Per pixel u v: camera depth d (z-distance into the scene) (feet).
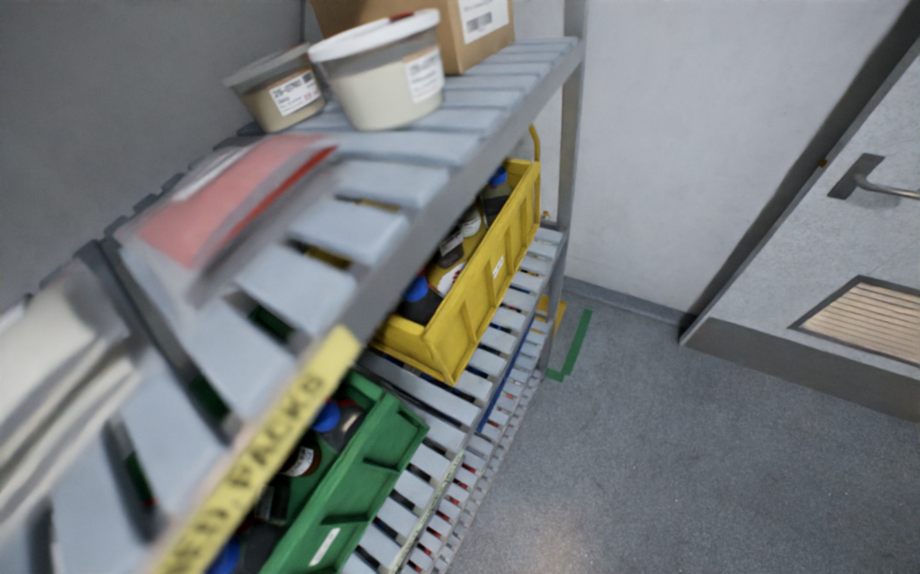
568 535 3.318
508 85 0.852
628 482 3.515
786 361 3.395
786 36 1.728
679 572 2.783
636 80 2.567
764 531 2.767
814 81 1.806
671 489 3.322
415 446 1.382
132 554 0.264
